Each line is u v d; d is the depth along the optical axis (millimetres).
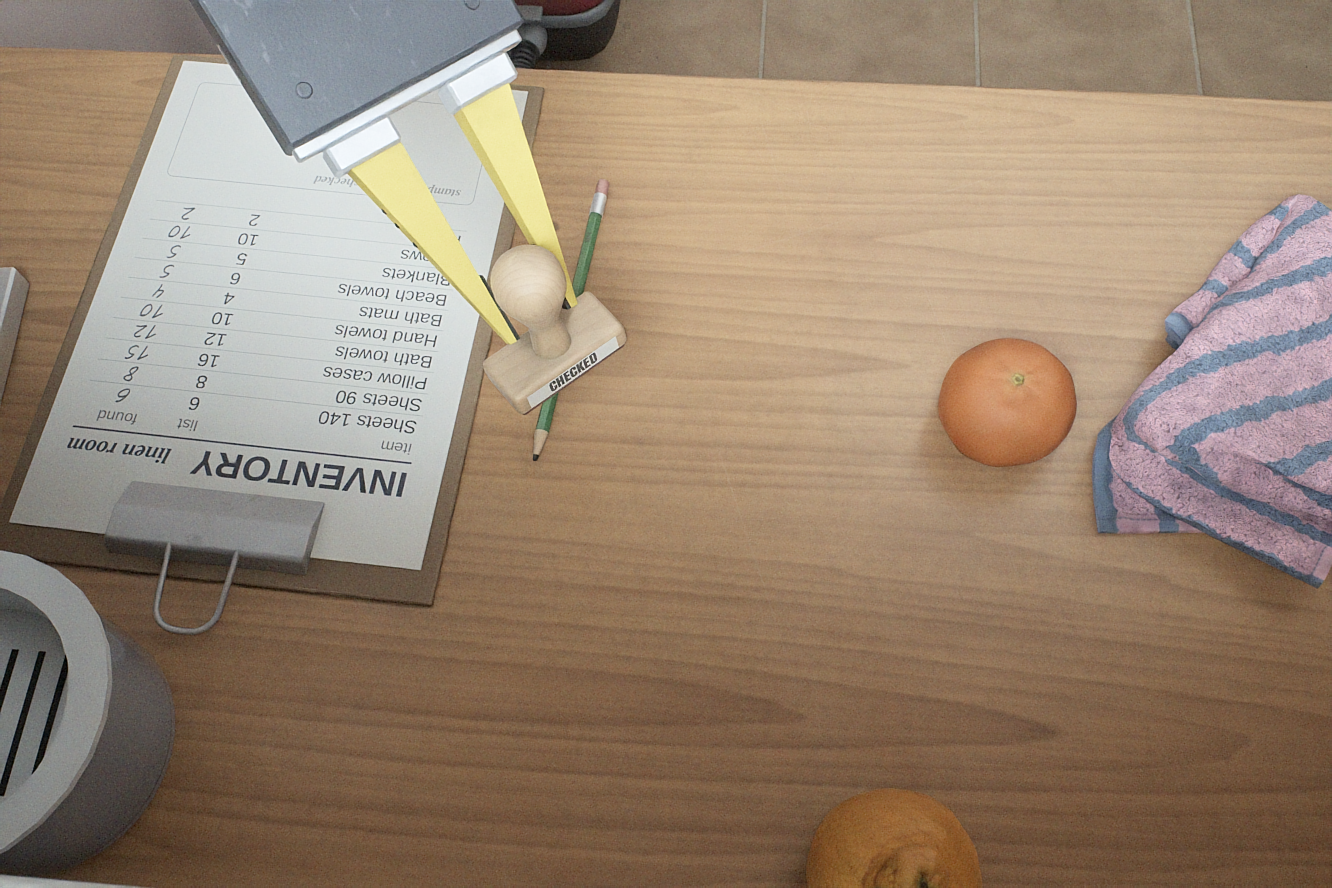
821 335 634
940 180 673
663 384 625
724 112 697
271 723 558
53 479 608
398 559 584
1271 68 1826
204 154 690
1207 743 542
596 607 576
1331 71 1821
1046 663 559
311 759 551
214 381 628
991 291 642
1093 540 583
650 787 541
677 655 565
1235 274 615
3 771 491
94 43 1106
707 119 696
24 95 718
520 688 561
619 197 675
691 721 552
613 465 607
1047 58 1847
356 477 603
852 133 688
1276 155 673
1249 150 675
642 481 603
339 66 469
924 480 598
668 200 673
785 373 626
